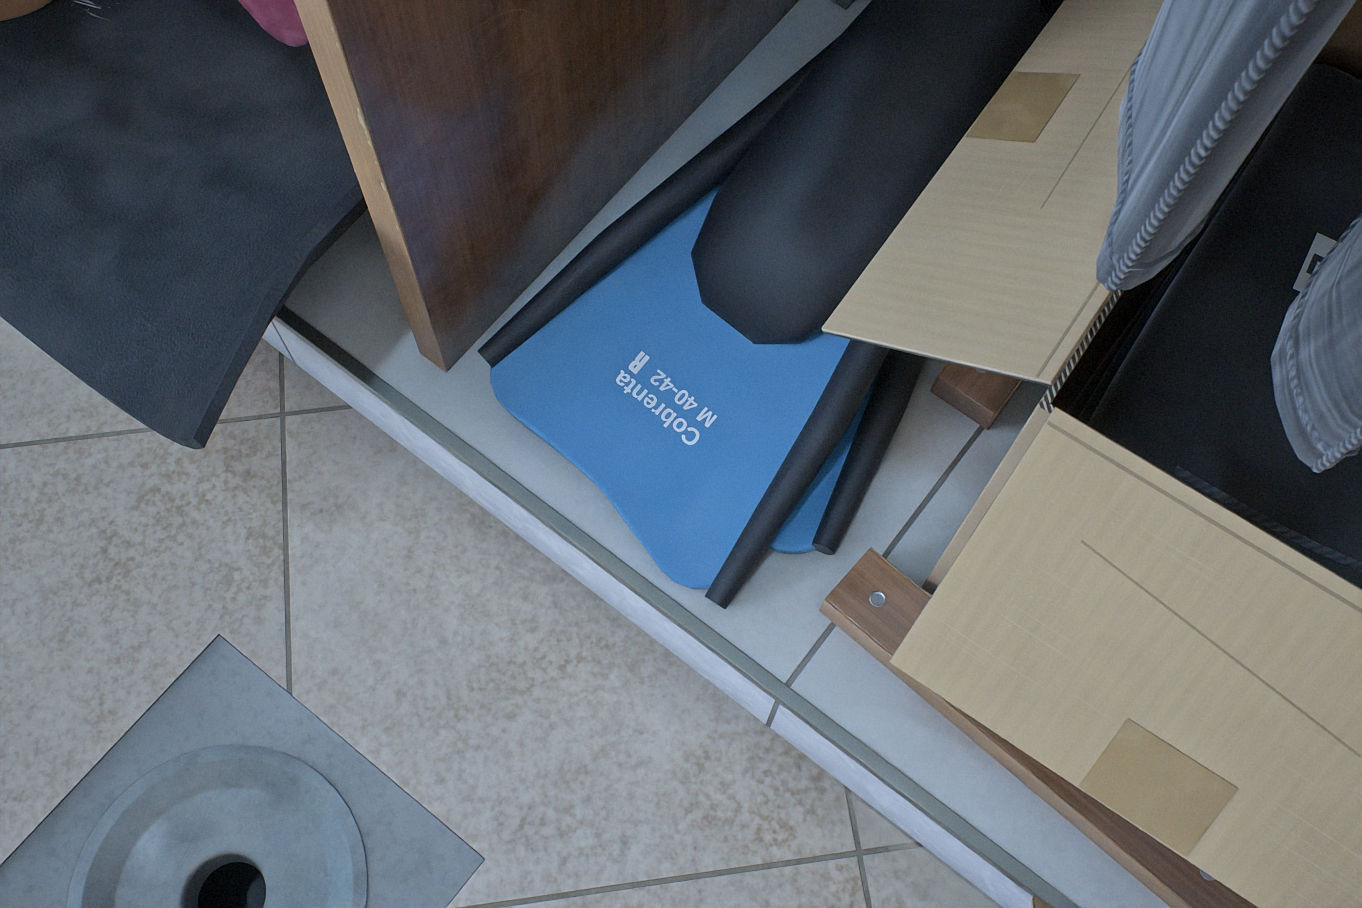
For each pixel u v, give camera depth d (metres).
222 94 0.875
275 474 0.876
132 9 0.900
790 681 0.738
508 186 0.727
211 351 0.738
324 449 0.883
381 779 0.804
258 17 0.785
